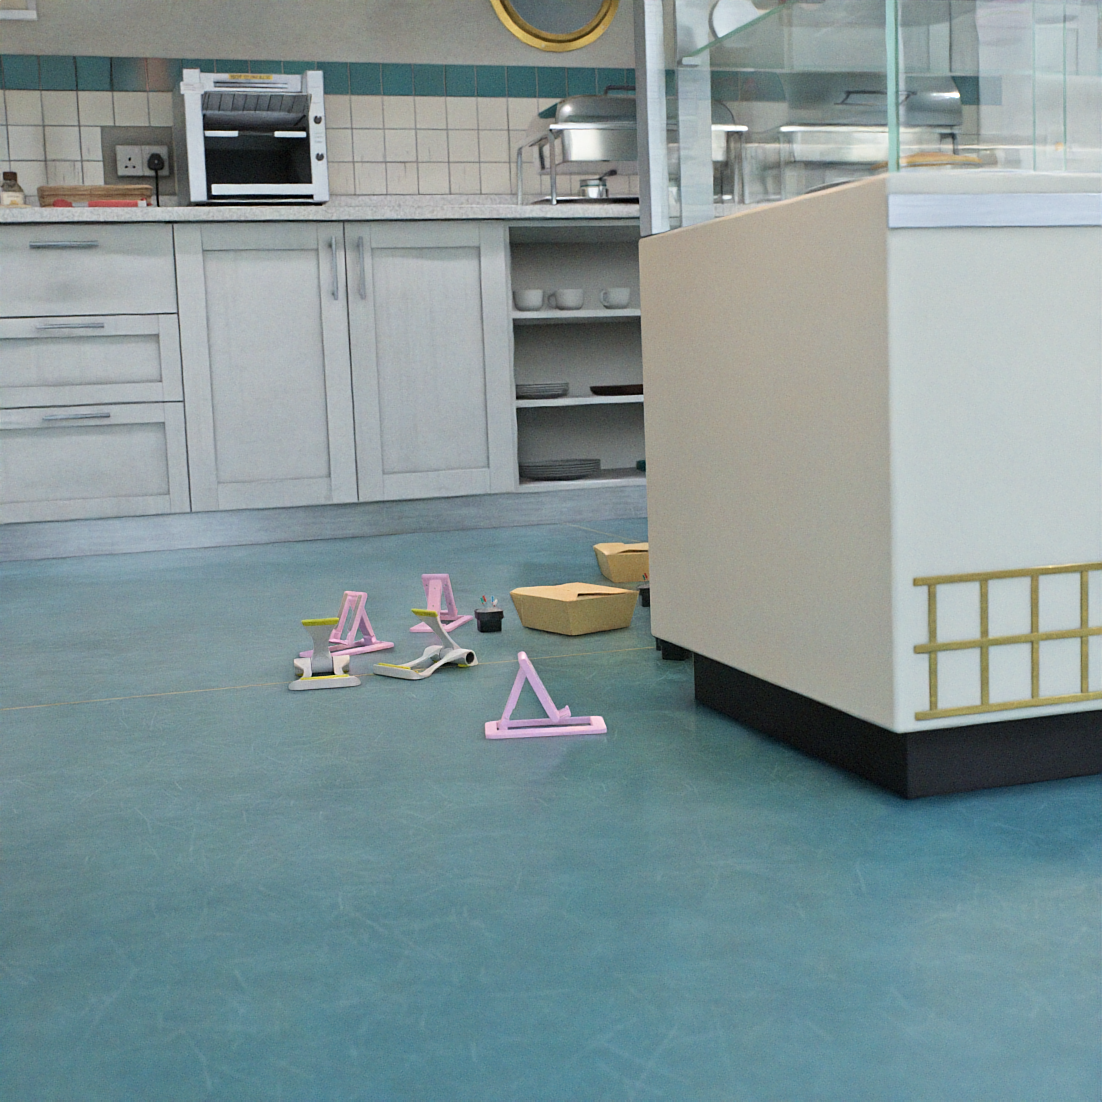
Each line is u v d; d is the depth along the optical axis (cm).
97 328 406.9
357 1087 96.3
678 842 143.6
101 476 411.4
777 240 164.3
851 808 152.4
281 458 425.2
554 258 502.2
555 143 454.8
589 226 449.2
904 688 147.6
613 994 109.1
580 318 464.7
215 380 418.0
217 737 194.2
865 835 143.5
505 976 113.2
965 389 146.6
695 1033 102.2
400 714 203.4
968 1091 92.6
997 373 147.5
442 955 117.8
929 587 147.2
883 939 117.5
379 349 430.6
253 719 203.9
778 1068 96.6
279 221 419.7
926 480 146.3
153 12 460.4
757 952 115.9
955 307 145.5
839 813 150.9
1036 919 120.4
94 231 404.5
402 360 432.8
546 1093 94.5
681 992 109.0
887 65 142.5
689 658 234.9
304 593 325.0
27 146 453.0
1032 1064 95.8
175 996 111.8
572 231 462.9
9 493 404.8
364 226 425.4
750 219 170.1
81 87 455.9
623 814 153.4
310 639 266.1
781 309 164.5
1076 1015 102.7
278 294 420.9
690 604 194.2
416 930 123.3
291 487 425.9
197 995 111.9
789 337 163.2
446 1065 98.9
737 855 139.1
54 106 454.2
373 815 156.5
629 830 148.0
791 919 122.5
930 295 144.6
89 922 128.2
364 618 253.2
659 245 195.6
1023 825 144.7
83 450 409.4
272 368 422.2
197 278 413.4
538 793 162.4
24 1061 101.9
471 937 121.3
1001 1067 95.6
